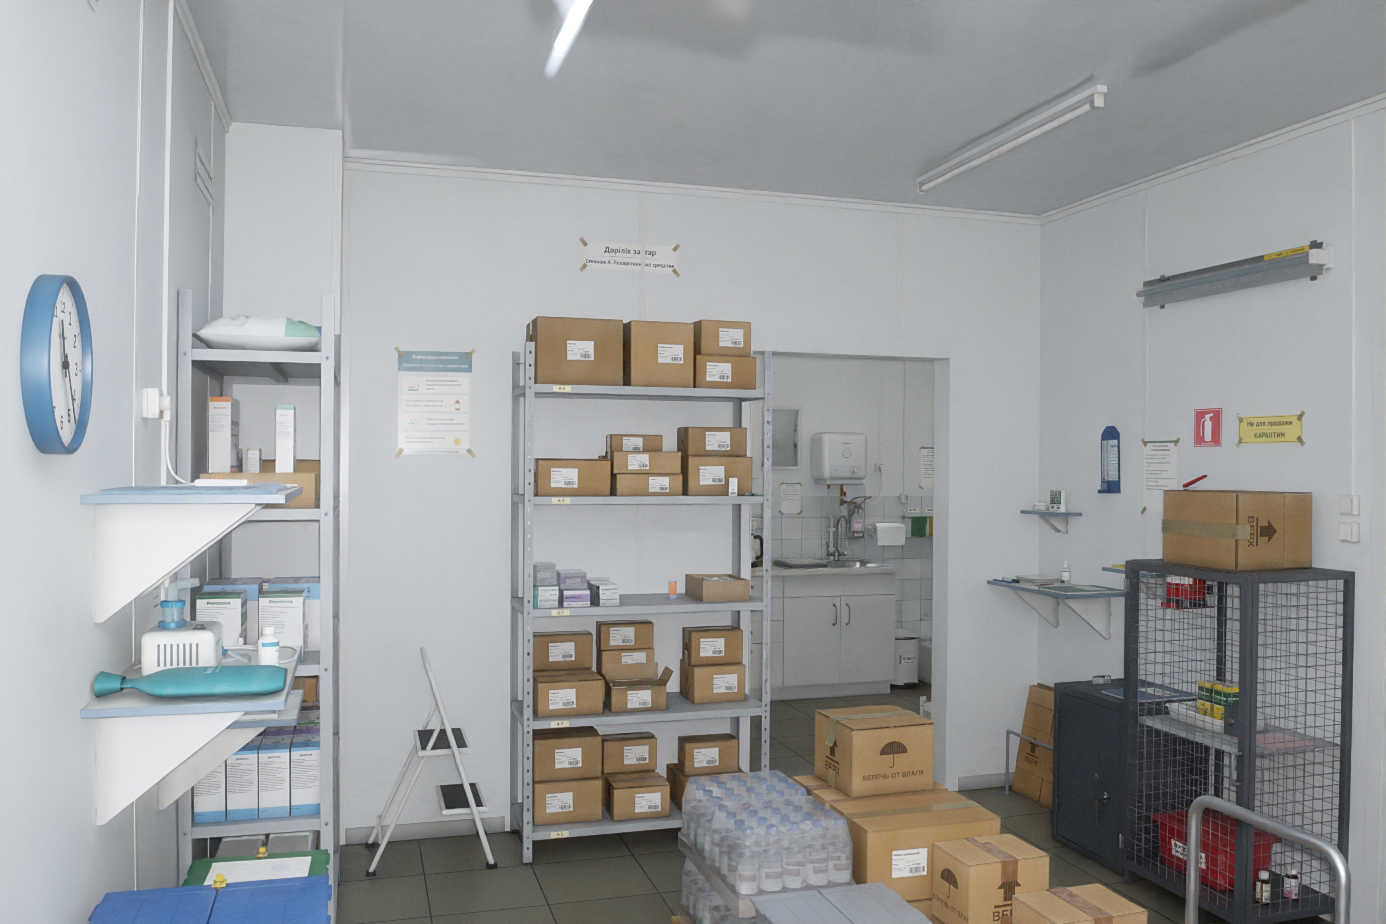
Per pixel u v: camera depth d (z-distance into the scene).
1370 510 3.553
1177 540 3.870
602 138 4.117
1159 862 4.009
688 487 4.486
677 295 4.806
